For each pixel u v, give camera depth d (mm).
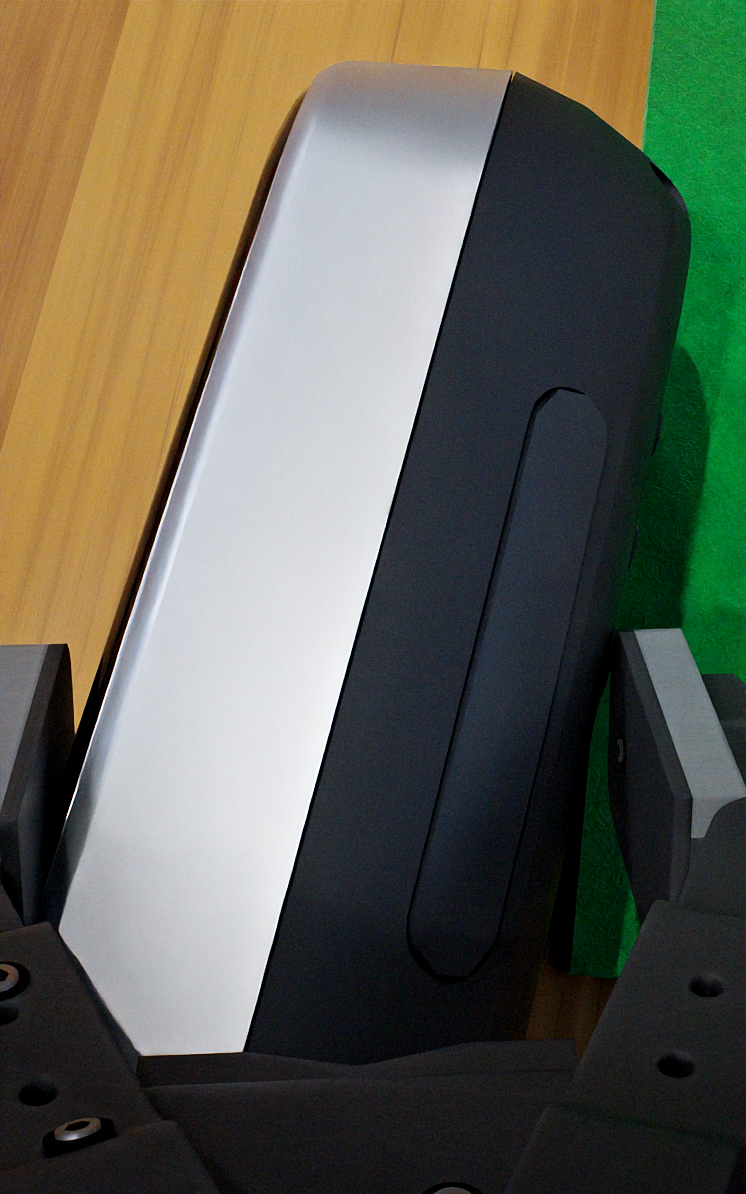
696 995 136
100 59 284
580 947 239
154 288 271
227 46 287
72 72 283
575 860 246
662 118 286
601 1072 128
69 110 280
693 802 172
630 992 136
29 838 174
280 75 286
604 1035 131
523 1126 132
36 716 185
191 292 271
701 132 285
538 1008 239
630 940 240
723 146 285
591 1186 114
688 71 289
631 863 197
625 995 136
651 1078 127
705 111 287
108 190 276
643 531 261
